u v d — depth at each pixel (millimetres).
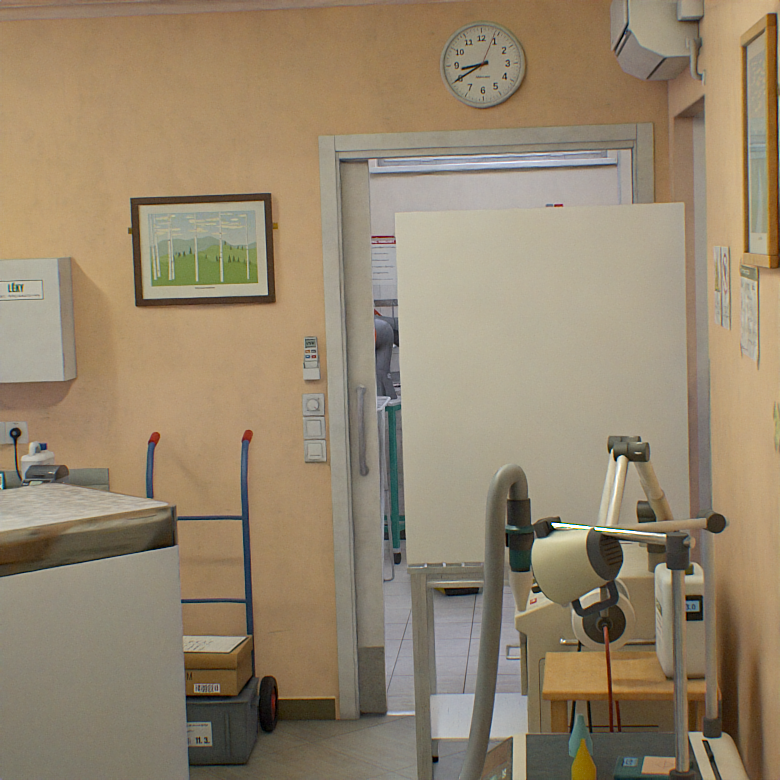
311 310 6106
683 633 2911
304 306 6106
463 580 5105
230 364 6148
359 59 6007
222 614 6239
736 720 4411
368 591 6238
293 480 6170
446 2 5964
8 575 4710
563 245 4967
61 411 6215
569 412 5012
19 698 4736
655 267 4957
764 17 3427
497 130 5980
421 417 5039
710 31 4586
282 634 6228
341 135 6025
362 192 6100
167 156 6094
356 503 6211
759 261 3584
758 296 3773
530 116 5978
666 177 5961
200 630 6252
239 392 6155
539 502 5043
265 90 6044
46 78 6102
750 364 3937
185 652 5735
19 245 6168
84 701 4874
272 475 6175
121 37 6067
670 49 4883
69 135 6115
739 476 4200
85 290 6165
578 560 2976
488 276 4988
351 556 6176
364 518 6213
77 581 4839
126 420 6198
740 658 4286
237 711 5707
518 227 4969
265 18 6019
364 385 6167
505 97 5944
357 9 5991
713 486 4801
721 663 4725
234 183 6084
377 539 6217
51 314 5993
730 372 4328
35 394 6216
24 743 4753
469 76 5961
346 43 6005
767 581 3753
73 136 6114
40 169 6135
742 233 4020
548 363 5002
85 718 4879
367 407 6173
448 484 5053
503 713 5429
